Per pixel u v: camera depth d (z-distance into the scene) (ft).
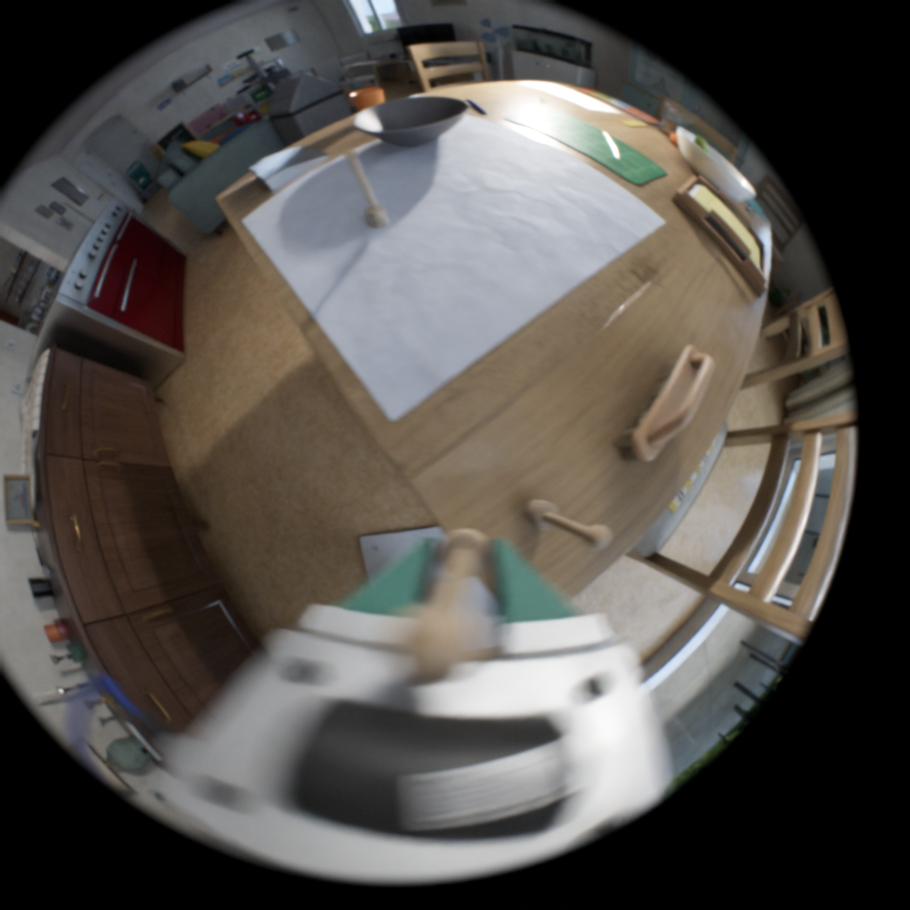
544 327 0.732
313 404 3.620
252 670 2.351
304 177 1.123
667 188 0.652
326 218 0.994
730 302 0.536
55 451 1.630
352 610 0.222
